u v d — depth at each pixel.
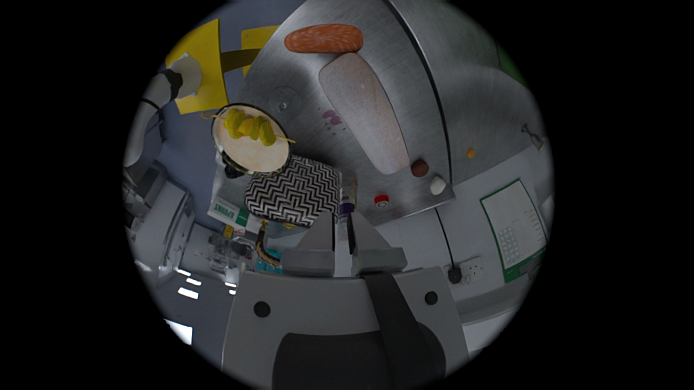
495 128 0.216
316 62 0.169
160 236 1.215
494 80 0.119
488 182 0.345
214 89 0.284
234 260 5.558
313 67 0.176
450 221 0.414
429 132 0.268
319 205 0.261
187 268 3.326
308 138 0.301
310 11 0.093
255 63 0.154
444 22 0.076
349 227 0.085
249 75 0.170
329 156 0.347
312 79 0.194
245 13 0.301
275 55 0.150
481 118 0.210
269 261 0.189
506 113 0.165
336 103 0.191
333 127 0.278
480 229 0.315
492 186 0.328
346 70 0.152
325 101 0.230
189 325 0.573
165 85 0.109
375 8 0.086
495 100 0.156
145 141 0.513
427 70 0.173
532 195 0.173
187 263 3.437
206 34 0.114
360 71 0.151
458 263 0.318
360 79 0.159
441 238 0.412
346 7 0.089
